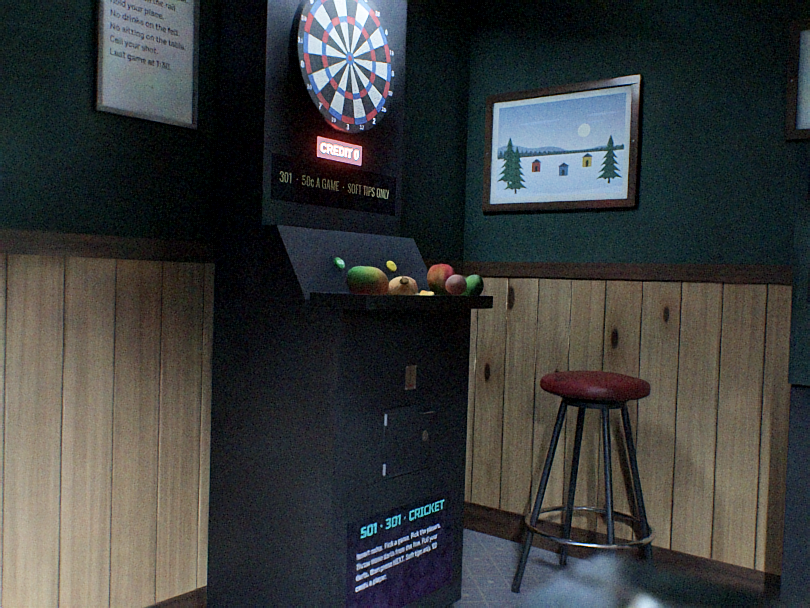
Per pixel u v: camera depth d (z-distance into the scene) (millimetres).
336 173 2412
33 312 1912
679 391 2808
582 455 3041
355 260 2332
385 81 2529
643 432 2890
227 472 2281
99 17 1998
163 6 2150
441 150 3215
